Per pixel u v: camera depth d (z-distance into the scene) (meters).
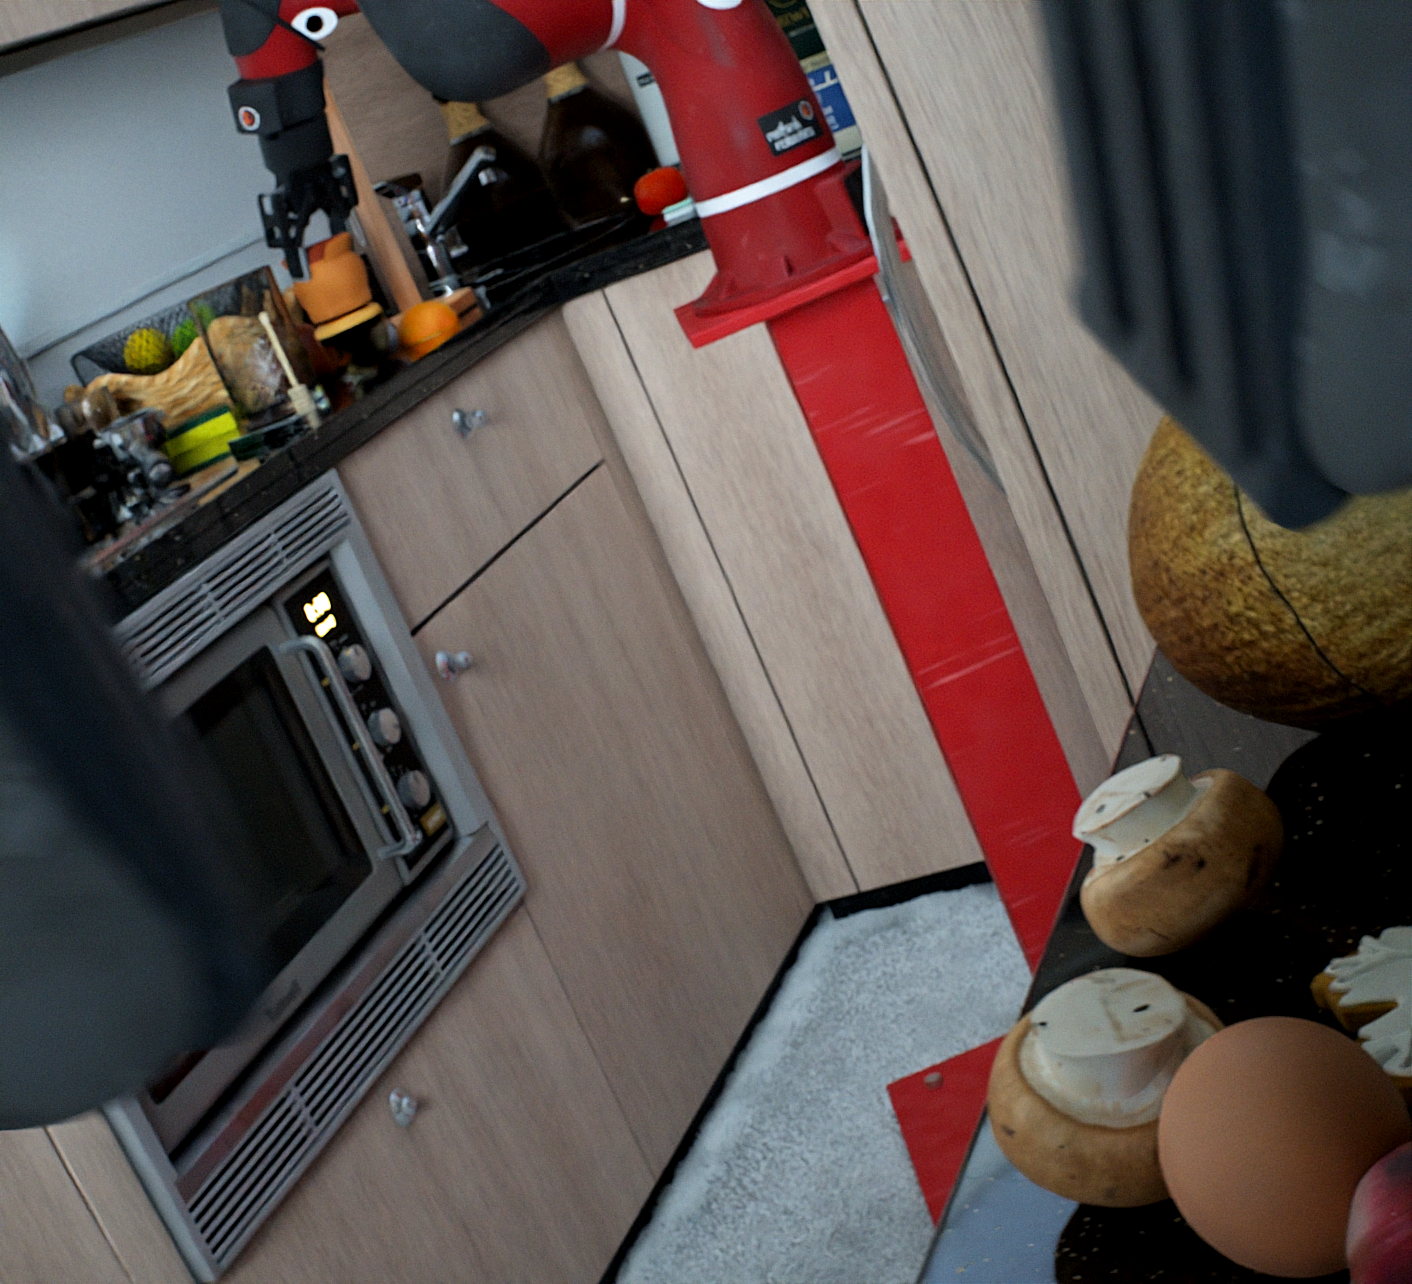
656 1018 2.652
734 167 2.118
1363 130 0.074
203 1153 1.894
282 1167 1.998
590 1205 2.417
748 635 3.007
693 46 2.112
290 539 2.249
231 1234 1.890
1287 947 0.539
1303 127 0.074
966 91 0.953
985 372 0.995
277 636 2.210
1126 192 0.083
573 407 2.887
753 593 2.985
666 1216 2.568
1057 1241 0.463
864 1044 2.784
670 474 2.960
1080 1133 0.452
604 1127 2.486
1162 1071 0.456
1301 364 0.080
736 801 2.988
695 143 2.131
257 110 2.458
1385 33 0.072
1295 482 0.083
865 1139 2.558
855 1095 2.670
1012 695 2.256
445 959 2.286
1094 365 0.979
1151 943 0.546
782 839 3.078
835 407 2.184
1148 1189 0.451
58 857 0.072
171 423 2.795
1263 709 0.616
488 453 2.667
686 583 3.006
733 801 2.980
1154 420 0.980
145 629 2.089
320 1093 2.051
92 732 0.073
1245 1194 0.397
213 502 2.150
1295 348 0.079
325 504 2.327
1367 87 0.073
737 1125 2.715
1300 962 0.530
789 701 3.023
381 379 2.514
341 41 3.579
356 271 2.581
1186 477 0.597
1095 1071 0.453
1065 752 2.941
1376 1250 0.370
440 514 2.537
